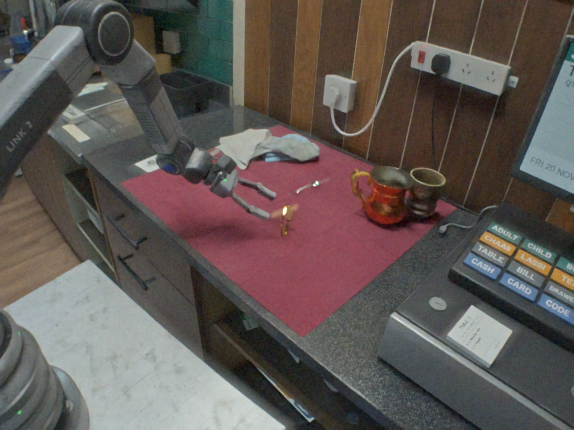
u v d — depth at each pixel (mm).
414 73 917
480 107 835
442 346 487
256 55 1274
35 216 2311
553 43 674
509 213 658
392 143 1049
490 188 896
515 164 567
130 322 734
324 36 1056
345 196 946
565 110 502
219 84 1425
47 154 1556
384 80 985
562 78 496
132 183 942
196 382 644
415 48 857
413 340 513
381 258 773
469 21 771
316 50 1096
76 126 1263
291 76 1206
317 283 709
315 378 841
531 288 528
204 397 623
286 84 1235
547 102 516
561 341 482
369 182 830
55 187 1686
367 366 573
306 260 756
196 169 705
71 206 1617
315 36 1077
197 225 823
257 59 1279
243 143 1125
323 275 726
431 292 564
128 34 472
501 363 465
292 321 636
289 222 824
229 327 940
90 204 1363
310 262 752
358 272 737
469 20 770
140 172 988
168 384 636
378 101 1025
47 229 2216
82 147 1136
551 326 488
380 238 824
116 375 639
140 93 557
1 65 1945
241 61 1342
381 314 658
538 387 436
